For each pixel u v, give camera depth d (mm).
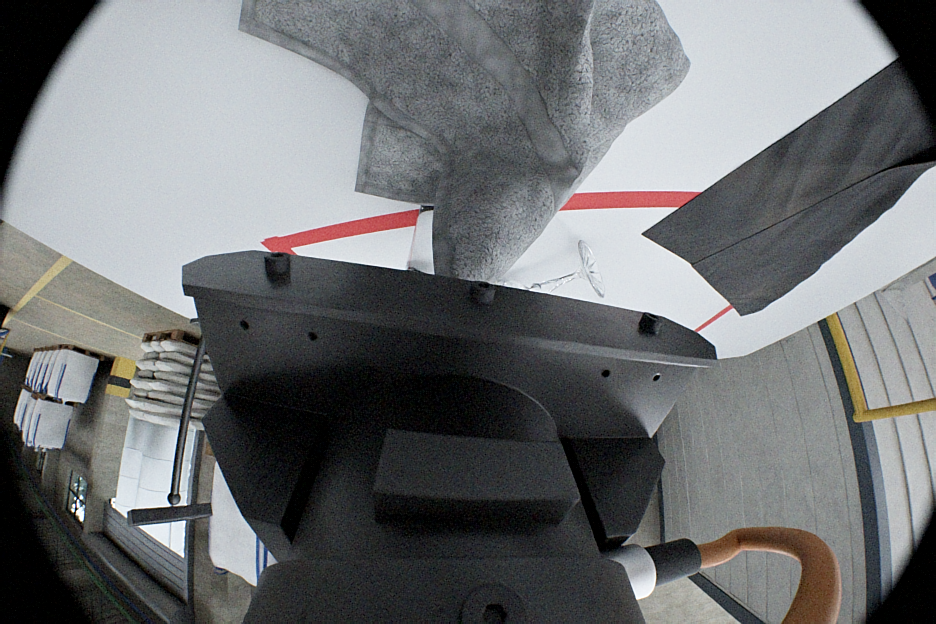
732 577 1258
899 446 562
